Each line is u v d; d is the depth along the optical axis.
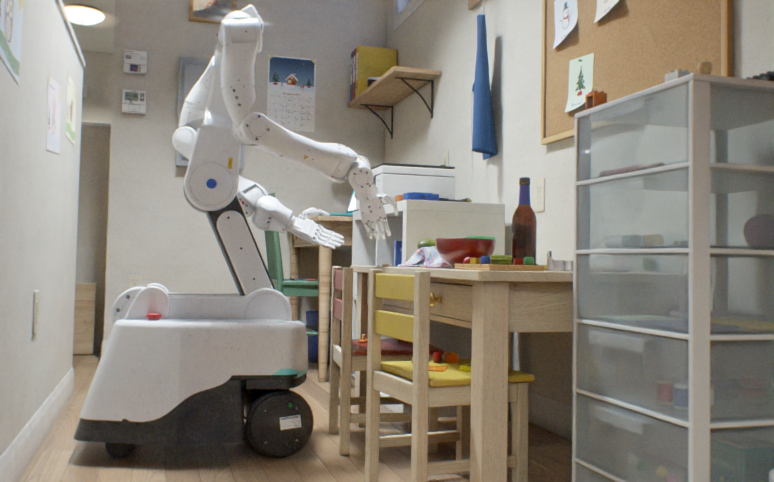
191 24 4.159
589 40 2.306
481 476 1.543
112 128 4.023
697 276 1.226
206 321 2.070
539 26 2.647
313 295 3.594
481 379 1.554
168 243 4.083
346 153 2.225
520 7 2.794
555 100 2.496
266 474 1.915
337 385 2.380
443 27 3.564
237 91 2.051
